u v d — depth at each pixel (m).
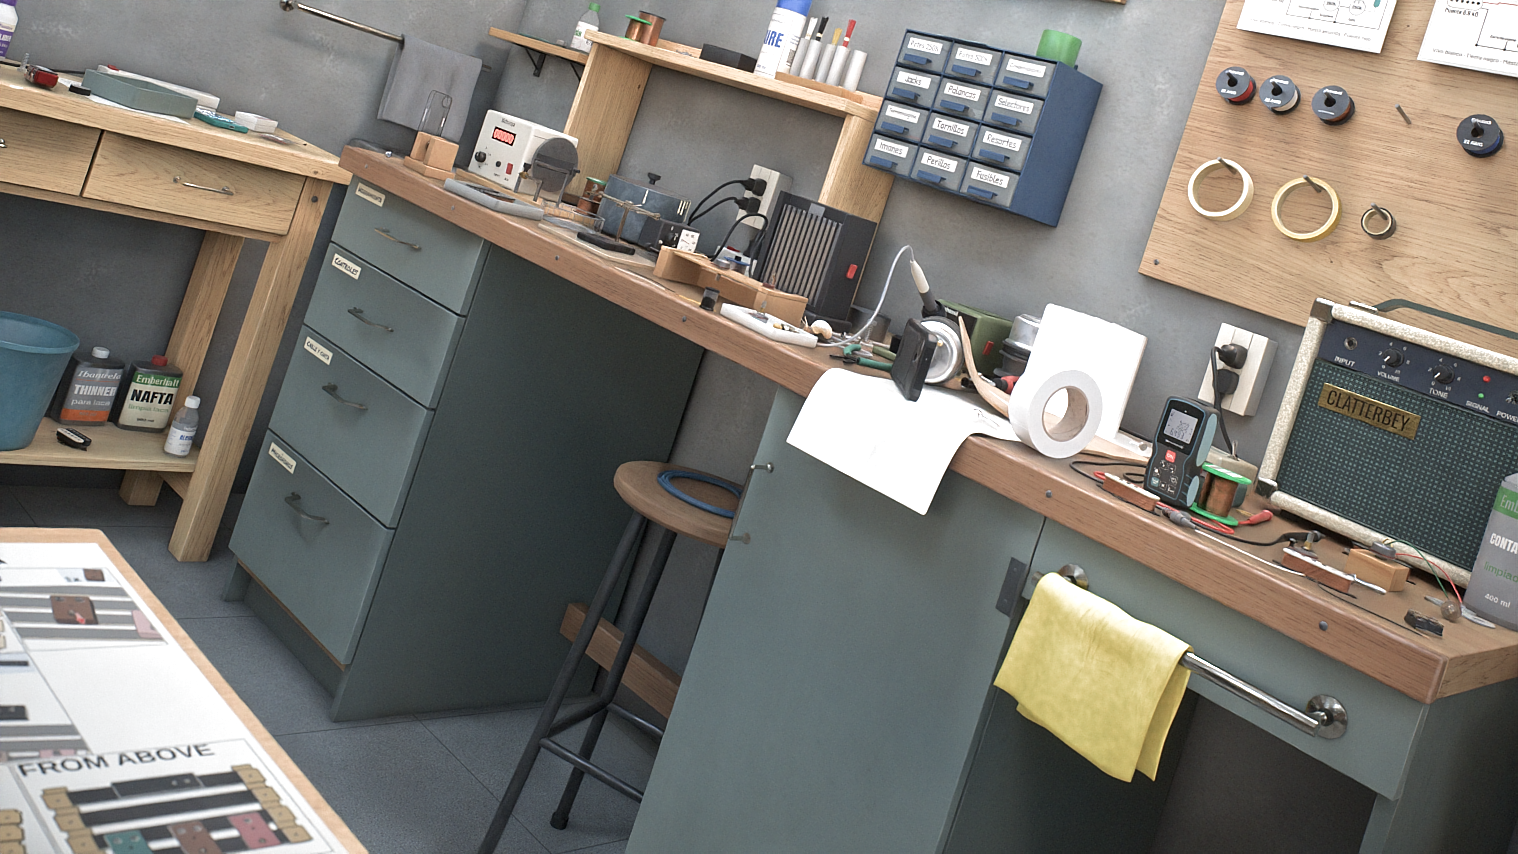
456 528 2.335
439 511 2.301
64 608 0.570
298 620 2.376
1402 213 1.862
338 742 2.188
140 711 0.511
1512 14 1.806
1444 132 1.849
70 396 2.670
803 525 1.676
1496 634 1.364
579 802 2.249
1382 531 1.604
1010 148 2.147
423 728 2.323
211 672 0.558
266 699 2.247
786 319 1.964
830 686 1.597
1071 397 1.599
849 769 1.554
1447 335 1.789
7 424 2.433
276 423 2.533
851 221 2.090
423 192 2.334
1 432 2.431
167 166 2.464
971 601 1.500
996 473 1.483
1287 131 1.994
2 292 2.653
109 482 2.890
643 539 2.690
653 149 2.931
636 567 2.685
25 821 0.428
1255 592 1.274
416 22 3.159
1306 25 1.990
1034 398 1.540
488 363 2.303
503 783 2.230
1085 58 2.272
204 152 2.506
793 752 1.610
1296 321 1.923
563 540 2.519
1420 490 1.588
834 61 2.449
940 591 1.529
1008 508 1.496
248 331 2.678
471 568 2.378
